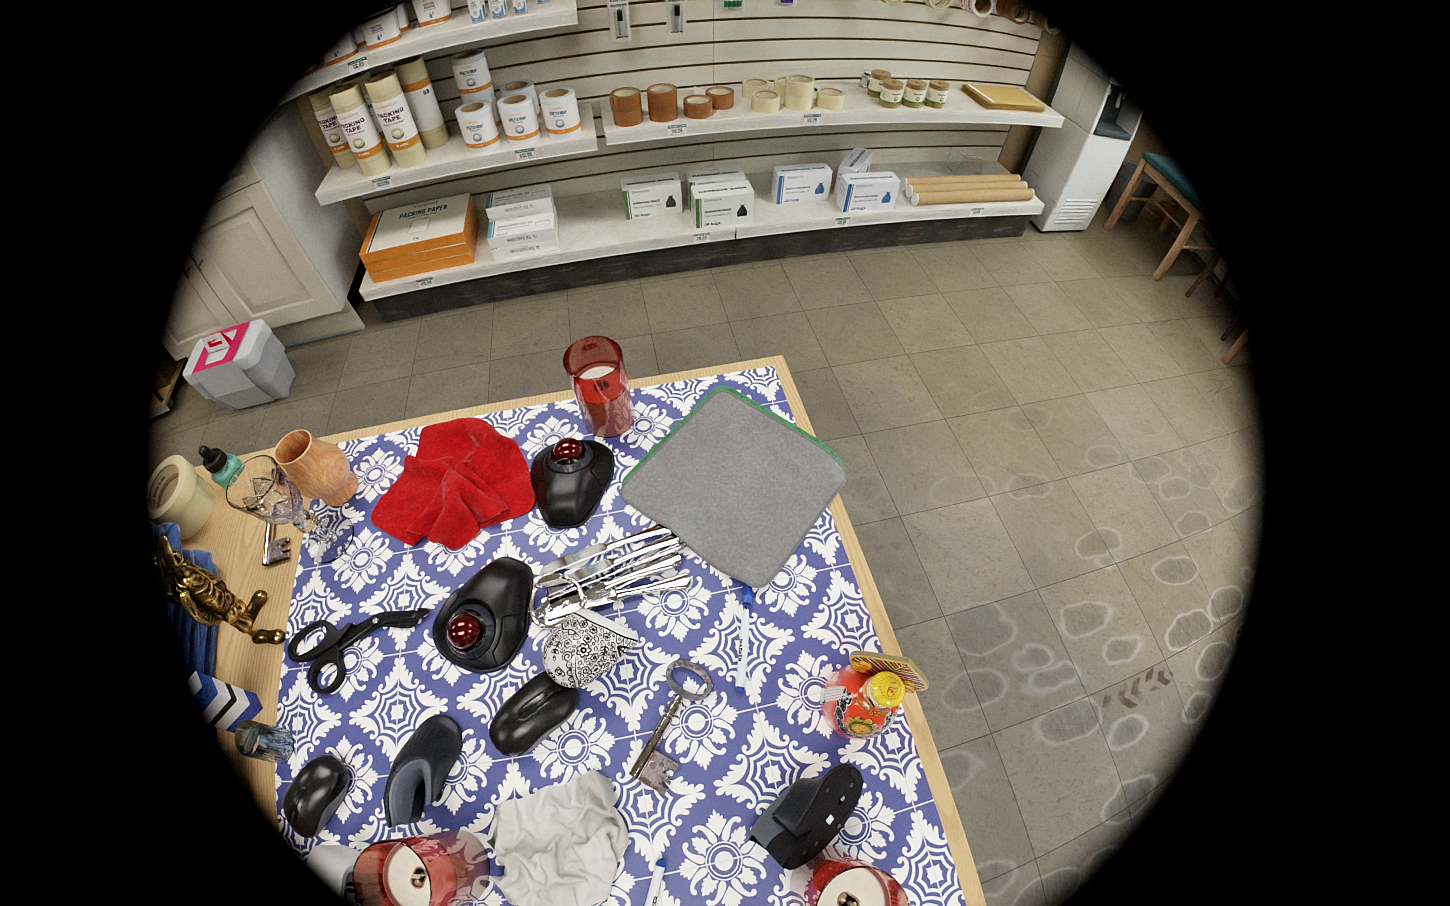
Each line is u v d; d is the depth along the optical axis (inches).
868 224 77.35
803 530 24.25
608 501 25.34
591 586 22.55
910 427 62.96
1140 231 91.26
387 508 25.05
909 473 59.25
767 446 26.97
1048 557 53.10
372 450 27.20
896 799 18.09
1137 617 48.92
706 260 79.41
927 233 83.21
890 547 54.14
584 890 16.21
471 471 25.08
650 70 66.12
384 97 50.67
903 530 55.22
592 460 25.69
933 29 66.31
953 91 71.82
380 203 72.21
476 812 17.86
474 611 20.95
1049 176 81.75
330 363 70.62
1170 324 75.11
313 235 62.01
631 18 59.67
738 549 23.74
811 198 77.35
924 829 17.45
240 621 19.61
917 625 49.49
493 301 76.98
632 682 20.66
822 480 25.78
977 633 48.85
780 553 23.61
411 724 19.57
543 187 71.17
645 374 68.18
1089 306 76.65
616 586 22.64
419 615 21.85
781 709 20.04
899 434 62.37
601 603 22.16
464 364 69.66
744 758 19.06
